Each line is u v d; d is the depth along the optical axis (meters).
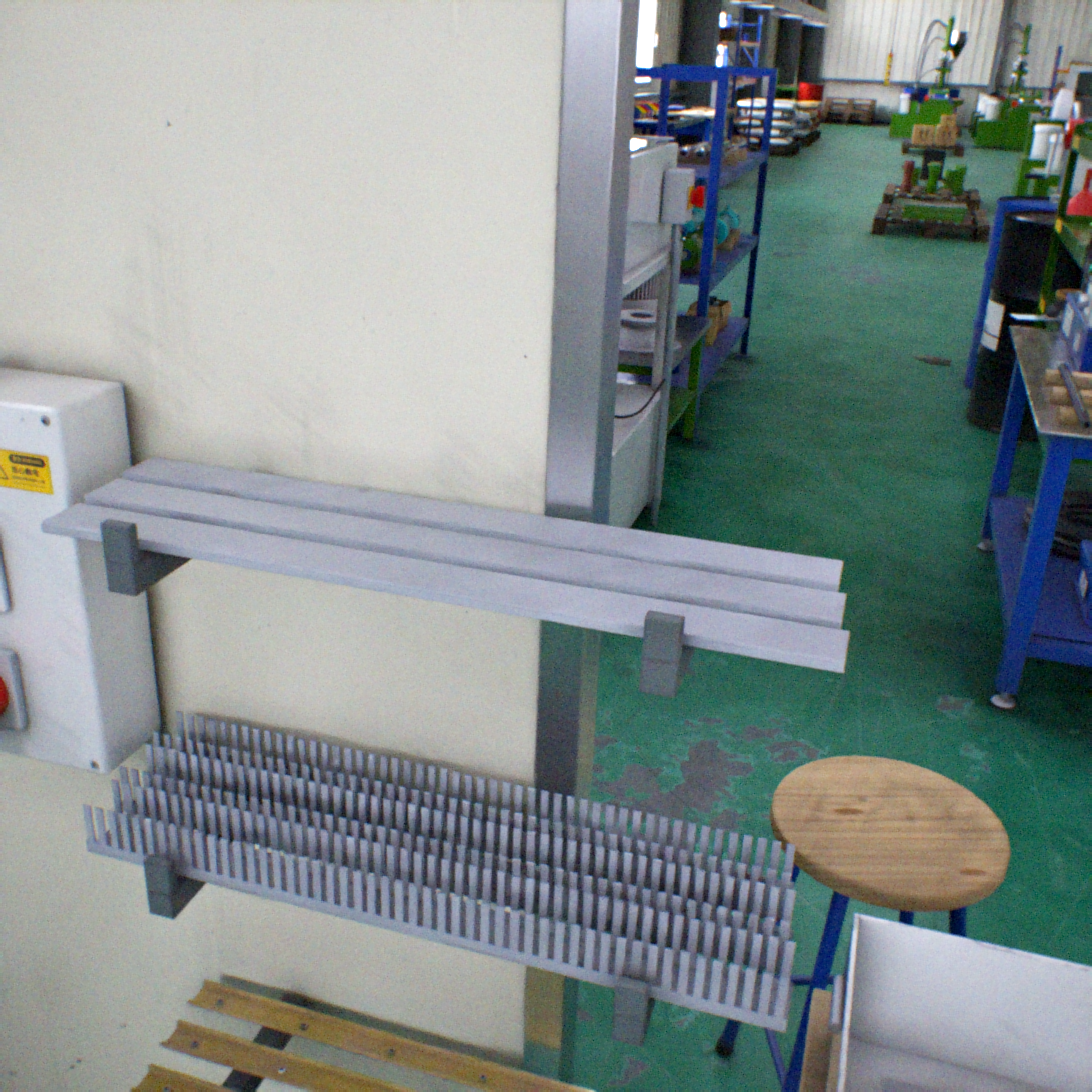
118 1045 1.388
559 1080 1.179
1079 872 2.266
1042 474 2.617
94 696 1.045
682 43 14.996
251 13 0.864
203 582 1.082
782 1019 0.836
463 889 0.935
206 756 1.124
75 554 0.989
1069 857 2.308
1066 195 4.439
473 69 0.830
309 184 0.901
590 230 0.843
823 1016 0.986
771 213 11.570
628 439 3.363
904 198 12.307
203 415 1.012
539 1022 1.156
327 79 0.866
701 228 4.911
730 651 0.740
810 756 2.609
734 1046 1.838
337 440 0.980
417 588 0.795
